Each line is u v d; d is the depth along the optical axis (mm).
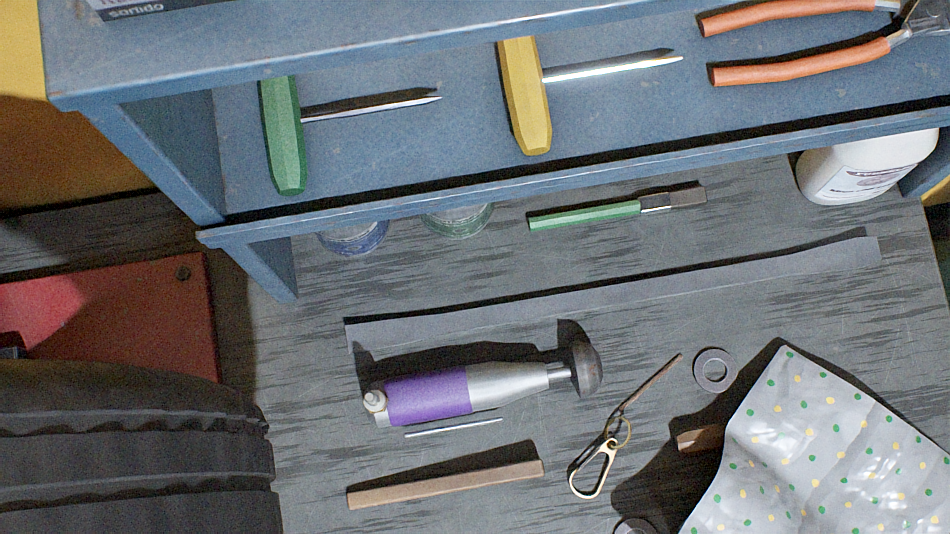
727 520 958
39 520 510
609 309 1066
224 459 632
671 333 1061
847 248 1064
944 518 1011
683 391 1050
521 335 1062
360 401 1051
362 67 810
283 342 1063
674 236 1080
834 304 1065
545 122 776
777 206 1085
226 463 633
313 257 1080
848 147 955
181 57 514
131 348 1043
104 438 548
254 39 516
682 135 797
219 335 1065
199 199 721
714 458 1037
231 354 1061
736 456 983
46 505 518
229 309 1070
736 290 1069
